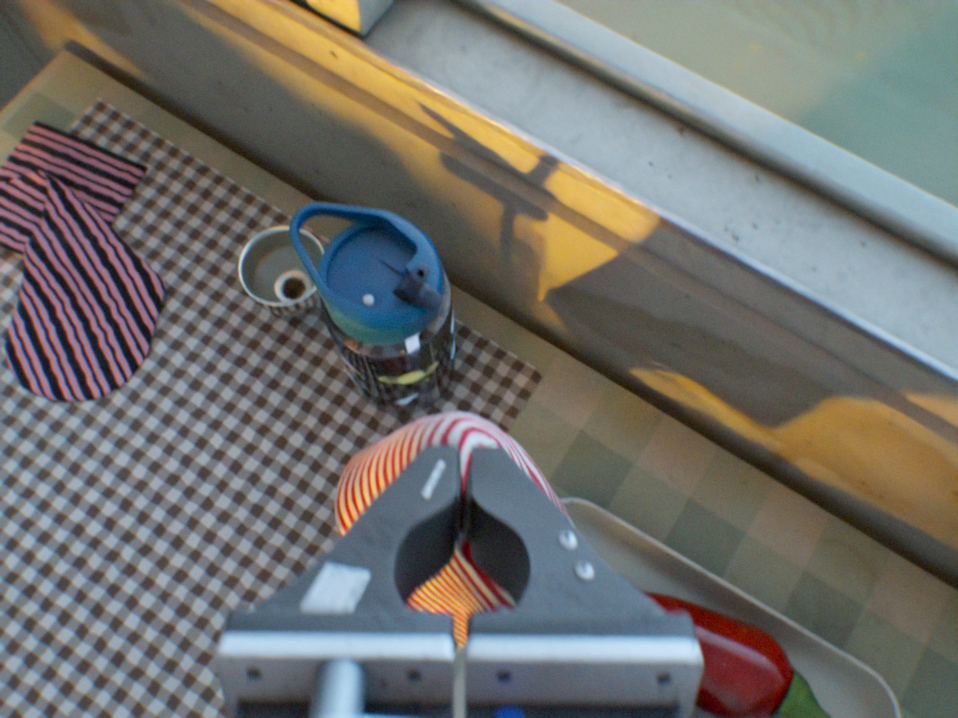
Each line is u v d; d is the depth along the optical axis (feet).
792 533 1.686
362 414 1.766
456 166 1.473
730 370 1.515
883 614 1.633
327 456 1.735
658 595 1.564
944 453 1.320
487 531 0.647
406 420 1.761
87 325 1.827
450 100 1.352
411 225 1.358
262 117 1.811
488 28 1.427
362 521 0.622
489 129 1.361
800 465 1.687
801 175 1.302
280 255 1.784
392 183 1.700
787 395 1.466
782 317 1.315
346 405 1.774
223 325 1.835
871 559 1.669
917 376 1.234
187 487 1.713
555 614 0.507
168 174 1.966
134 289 1.825
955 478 1.366
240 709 0.496
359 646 0.485
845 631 1.622
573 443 1.749
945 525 1.531
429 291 1.315
